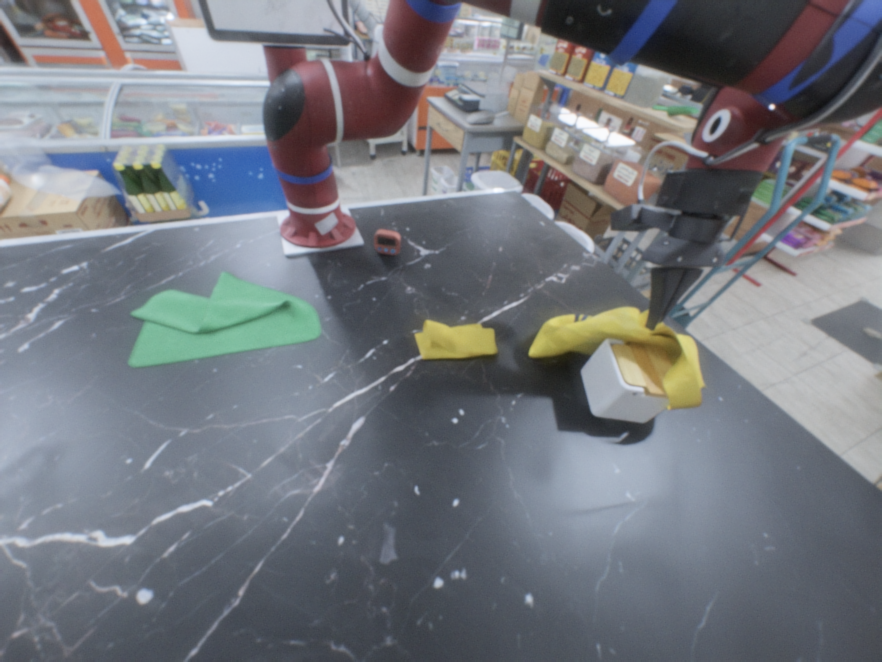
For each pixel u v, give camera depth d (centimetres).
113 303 66.2
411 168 351.0
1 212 127.4
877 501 52.5
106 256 75.7
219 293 69.5
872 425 173.9
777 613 41.3
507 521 45.6
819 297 252.9
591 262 92.7
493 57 373.5
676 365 51.3
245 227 88.9
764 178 262.8
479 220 103.4
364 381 59.0
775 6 23.1
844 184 209.8
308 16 57.3
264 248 83.2
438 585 40.1
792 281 265.2
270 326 65.6
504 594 40.1
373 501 45.8
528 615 38.9
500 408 57.8
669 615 40.2
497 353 66.4
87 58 320.7
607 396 53.9
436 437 53.0
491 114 193.4
